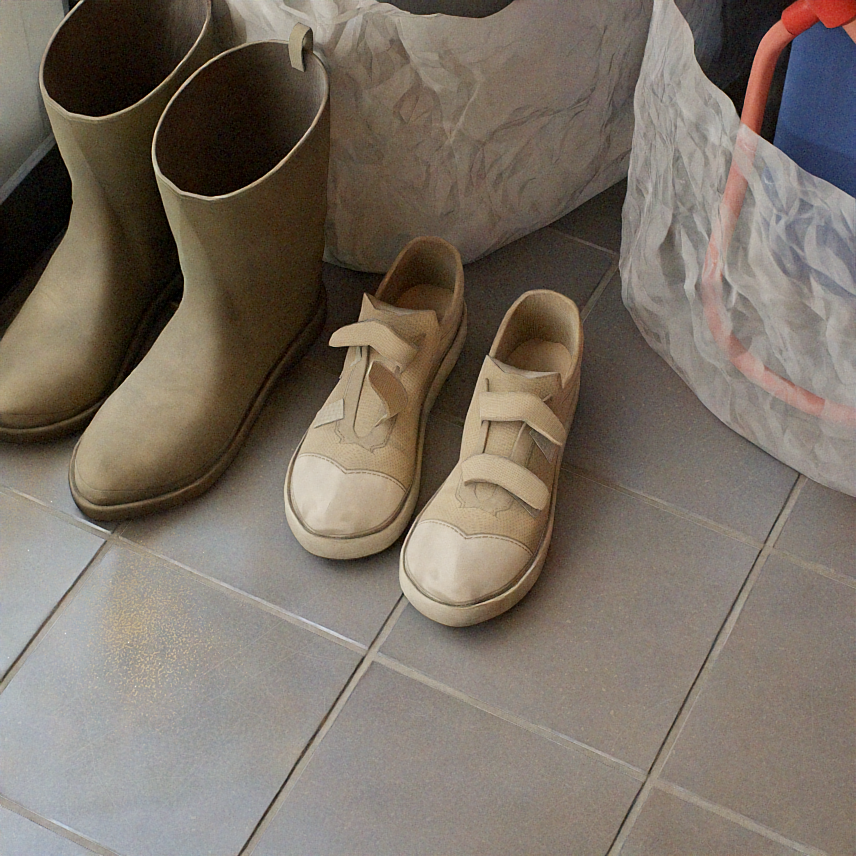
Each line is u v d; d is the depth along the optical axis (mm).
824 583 1382
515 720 1316
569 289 1545
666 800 1280
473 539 1343
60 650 1344
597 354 1505
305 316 1478
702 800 1282
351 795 1280
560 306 1439
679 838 1264
